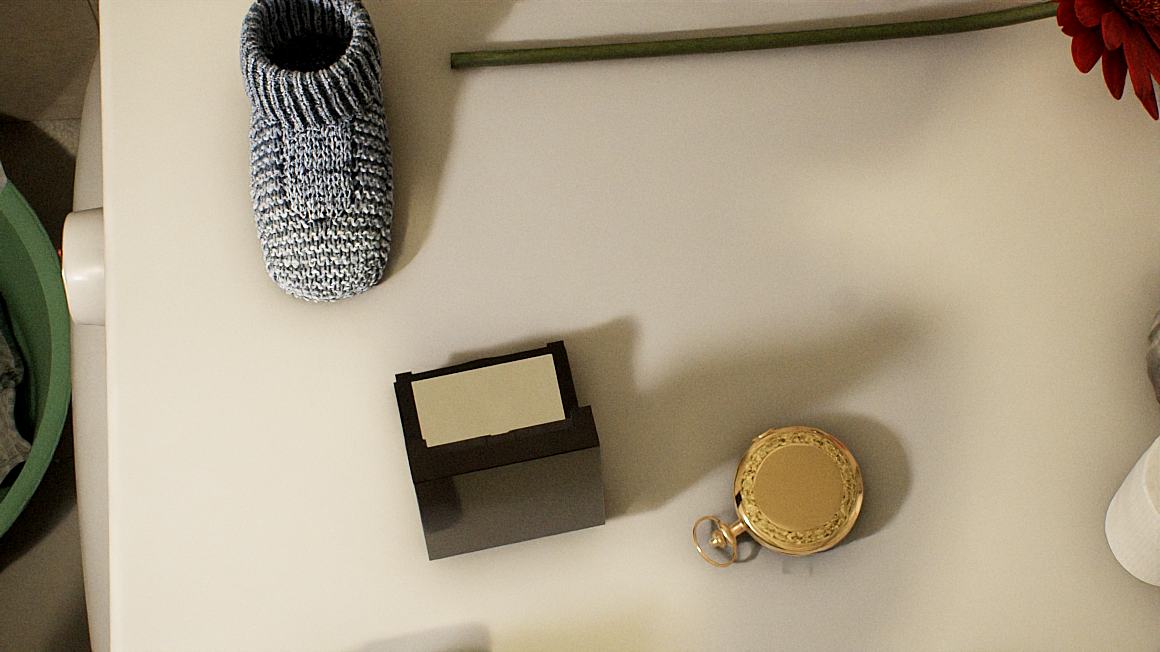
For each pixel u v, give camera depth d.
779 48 1.110
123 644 1.041
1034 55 1.110
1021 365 1.073
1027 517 1.056
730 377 1.071
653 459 1.062
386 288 1.081
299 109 1.052
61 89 1.949
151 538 1.053
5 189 1.862
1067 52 1.110
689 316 1.078
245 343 1.075
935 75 1.107
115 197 1.092
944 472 1.061
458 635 1.042
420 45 1.110
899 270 1.084
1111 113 1.103
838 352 1.074
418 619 1.044
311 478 1.059
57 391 1.824
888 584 1.048
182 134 1.099
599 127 1.101
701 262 1.085
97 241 1.139
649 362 1.073
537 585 1.048
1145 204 1.092
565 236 1.087
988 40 1.111
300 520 1.055
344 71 1.041
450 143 1.099
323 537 1.053
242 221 1.089
